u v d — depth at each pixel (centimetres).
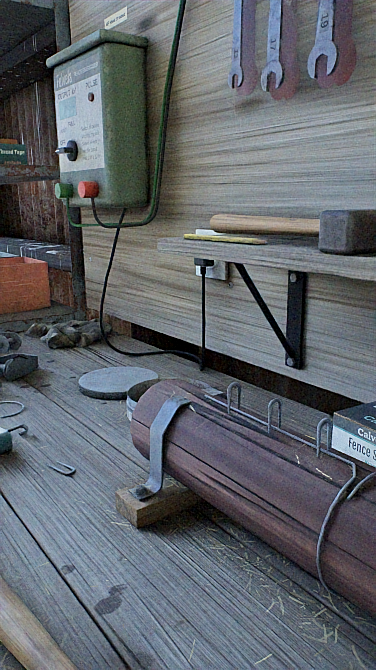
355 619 40.9
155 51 99.2
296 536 39.8
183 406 54.4
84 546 49.9
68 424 77.2
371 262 49.1
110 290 128.9
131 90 100.1
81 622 40.9
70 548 49.6
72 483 61.0
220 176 89.9
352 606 42.2
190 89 92.8
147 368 102.6
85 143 106.9
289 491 41.1
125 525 53.0
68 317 143.6
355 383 73.8
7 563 47.7
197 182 95.2
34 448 69.8
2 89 196.6
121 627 40.4
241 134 84.3
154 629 40.1
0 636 37.8
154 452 54.7
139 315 119.4
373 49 63.9
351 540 36.2
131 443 70.9
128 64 98.7
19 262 163.3
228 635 39.5
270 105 78.5
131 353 110.1
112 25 109.5
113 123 99.4
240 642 38.9
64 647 38.6
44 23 135.7
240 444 46.8
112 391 86.2
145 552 48.9
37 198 206.2
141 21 101.4
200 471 49.1
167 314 110.0
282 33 74.4
